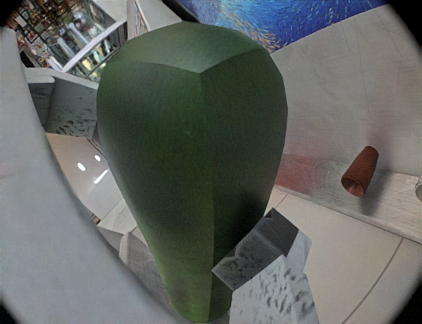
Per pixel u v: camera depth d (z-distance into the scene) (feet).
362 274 0.701
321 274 0.882
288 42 0.867
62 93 0.181
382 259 0.666
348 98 0.849
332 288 0.772
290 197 1.519
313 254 1.016
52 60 5.293
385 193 0.845
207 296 0.268
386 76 0.569
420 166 0.663
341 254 0.877
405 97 0.545
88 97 0.197
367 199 0.926
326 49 0.733
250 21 0.921
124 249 0.954
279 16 0.763
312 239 1.099
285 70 1.068
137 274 0.794
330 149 1.297
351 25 0.533
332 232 1.023
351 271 0.761
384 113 0.708
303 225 1.231
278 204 1.563
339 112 0.977
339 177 1.210
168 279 0.275
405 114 0.597
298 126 1.416
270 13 0.783
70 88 0.182
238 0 0.836
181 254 0.192
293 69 1.012
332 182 1.232
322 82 0.918
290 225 0.167
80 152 18.031
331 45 0.693
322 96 0.997
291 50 0.907
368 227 0.852
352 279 0.725
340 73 0.776
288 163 1.769
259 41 1.011
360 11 0.444
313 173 1.438
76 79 0.187
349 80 0.762
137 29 1.464
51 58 5.185
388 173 0.900
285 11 0.713
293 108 1.300
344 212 1.037
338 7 0.505
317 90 0.994
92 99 0.200
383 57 0.519
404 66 0.458
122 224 4.449
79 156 16.878
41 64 25.125
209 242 0.171
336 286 0.764
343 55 0.684
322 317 0.687
